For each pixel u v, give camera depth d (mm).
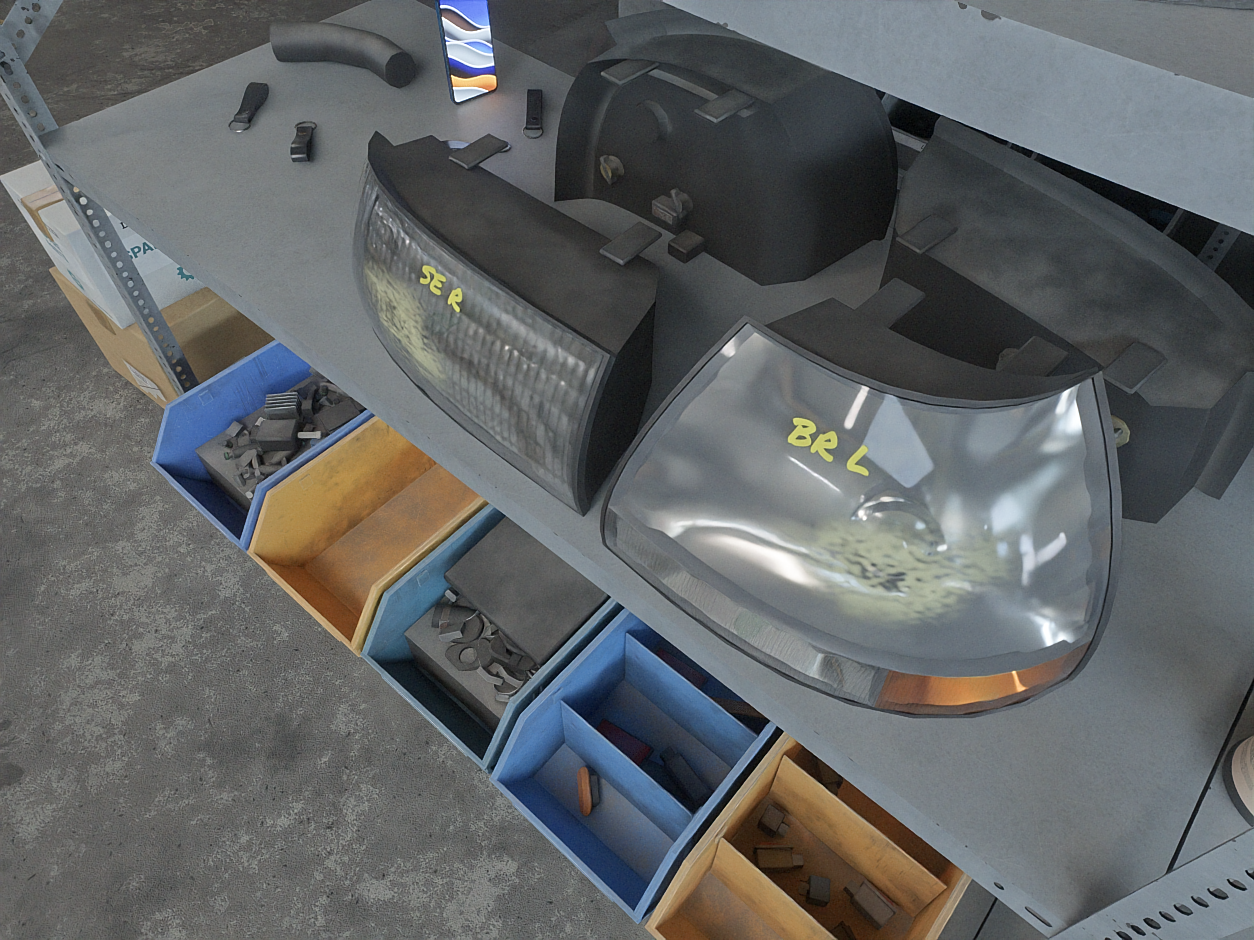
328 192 1150
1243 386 763
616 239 836
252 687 1434
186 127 1234
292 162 1189
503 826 1306
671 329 1002
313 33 1312
